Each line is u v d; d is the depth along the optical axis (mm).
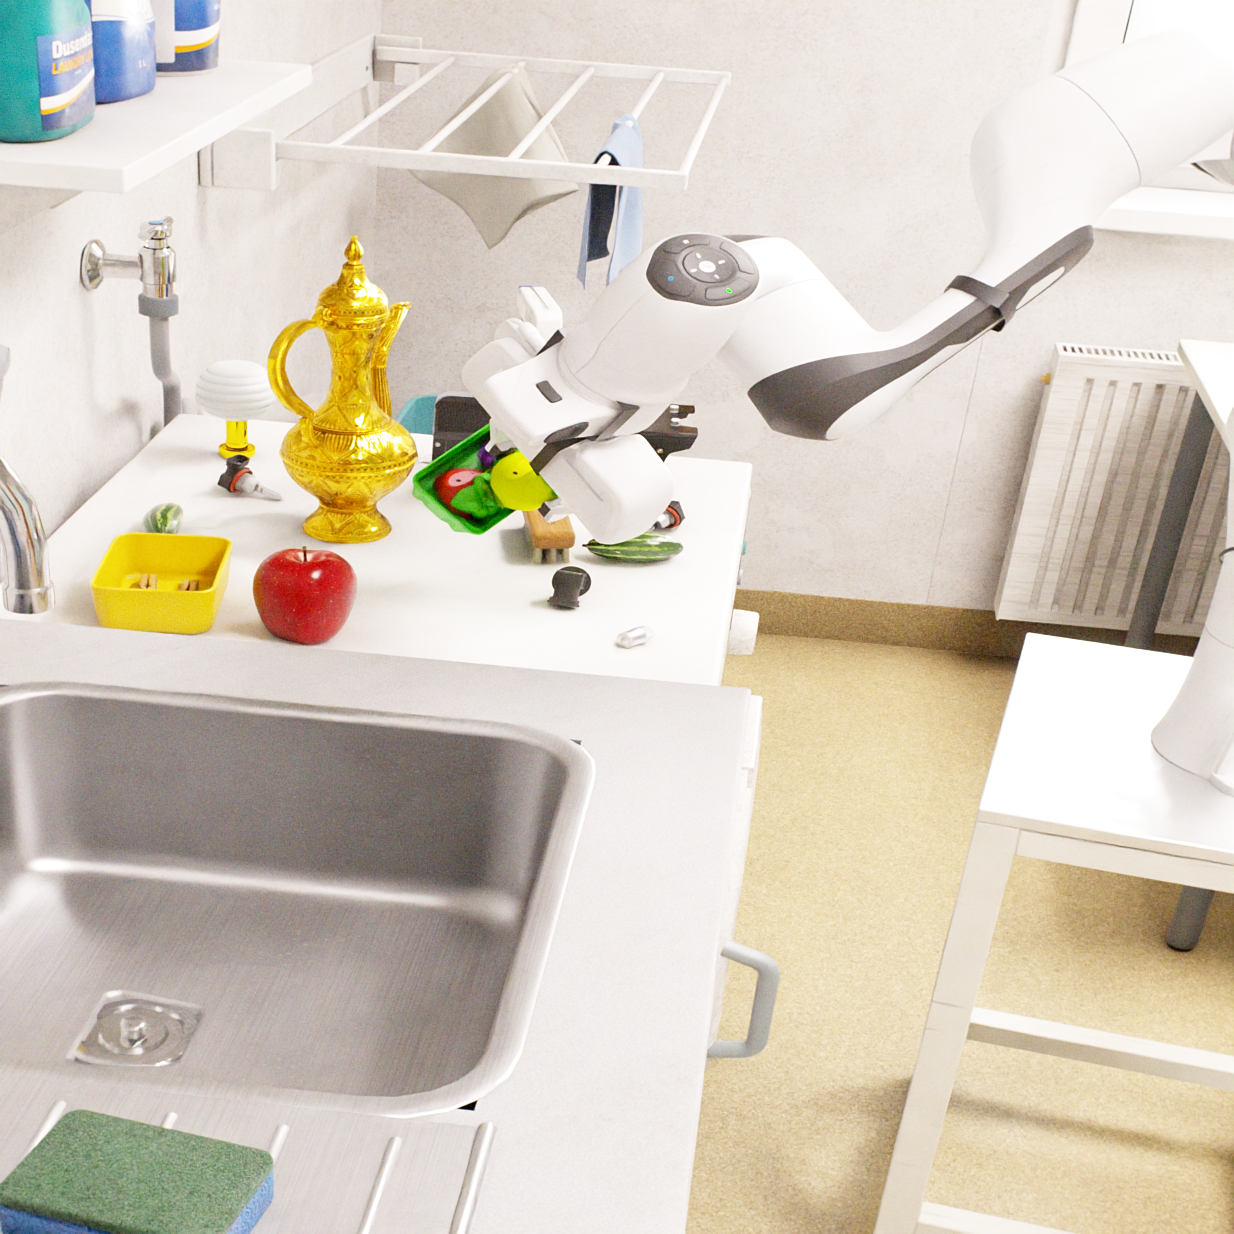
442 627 1559
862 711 3104
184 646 1381
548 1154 908
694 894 1122
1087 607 3159
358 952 1288
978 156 1347
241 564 1651
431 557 1690
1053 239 1323
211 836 1347
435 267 3062
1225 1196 2091
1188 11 2867
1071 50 2890
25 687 1305
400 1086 1163
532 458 1472
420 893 1345
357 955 1285
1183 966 2491
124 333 1946
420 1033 1212
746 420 3148
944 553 3240
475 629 1559
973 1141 2150
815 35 2813
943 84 2832
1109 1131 2179
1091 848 1592
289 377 2640
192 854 1355
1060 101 1321
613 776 1244
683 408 1881
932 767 2945
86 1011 1213
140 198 1933
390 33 2874
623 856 1156
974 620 3298
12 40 1257
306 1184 877
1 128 1287
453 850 1333
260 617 1508
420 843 1333
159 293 1817
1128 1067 2131
